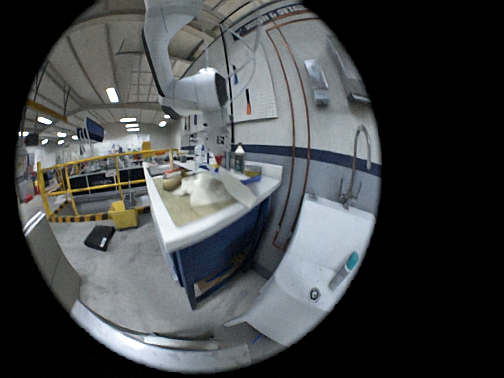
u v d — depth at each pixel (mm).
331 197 238
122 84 3506
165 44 127
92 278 352
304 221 324
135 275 643
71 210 1440
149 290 535
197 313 385
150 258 901
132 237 1157
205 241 386
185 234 211
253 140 715
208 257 420
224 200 356
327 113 212
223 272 581
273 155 590
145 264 808
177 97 210
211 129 332
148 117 9441
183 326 265
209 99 203
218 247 444
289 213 494
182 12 55
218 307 426
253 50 106
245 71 605
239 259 725
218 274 563
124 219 1208
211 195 358
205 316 356
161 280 667
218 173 760
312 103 282
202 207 320
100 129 3116
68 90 1415
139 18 594
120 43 1254
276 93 474
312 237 259
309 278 142
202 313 384
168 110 234
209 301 490
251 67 547
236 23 441
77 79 1431
